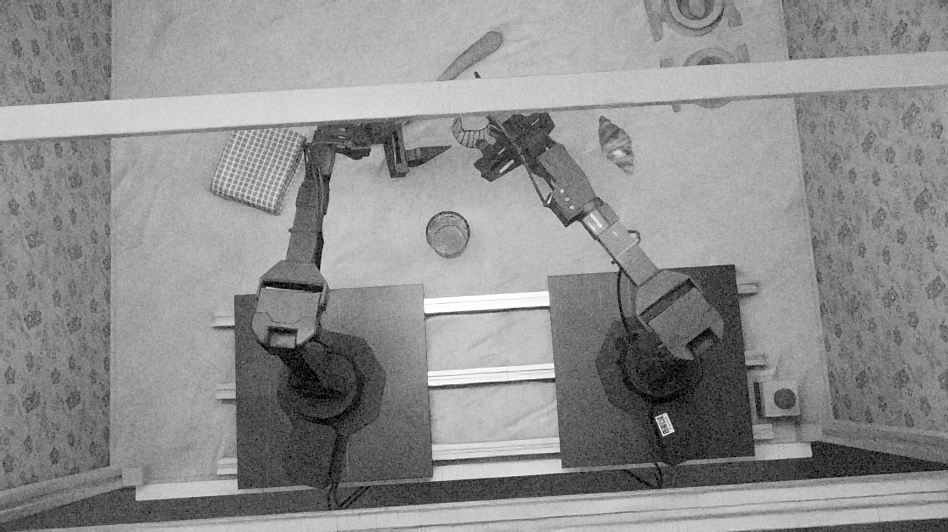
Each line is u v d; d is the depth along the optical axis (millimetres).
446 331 1633
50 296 1409
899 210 1312
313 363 1297
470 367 1622
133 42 1719
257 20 1727
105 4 1700
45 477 1357
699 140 1692
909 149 1271
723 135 1693
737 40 1724
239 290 1643
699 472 2338
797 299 1644
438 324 1635
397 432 1568
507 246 1658
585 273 1614
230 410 1609
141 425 1604
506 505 779
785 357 1627
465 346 1628
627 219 1667
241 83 1706
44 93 1431
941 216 1196
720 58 1684
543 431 1605
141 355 1624
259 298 1179
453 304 1615
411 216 1666
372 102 819
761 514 779
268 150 1620
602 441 1567
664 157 1686
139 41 1719
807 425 1573
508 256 1655
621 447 1565
